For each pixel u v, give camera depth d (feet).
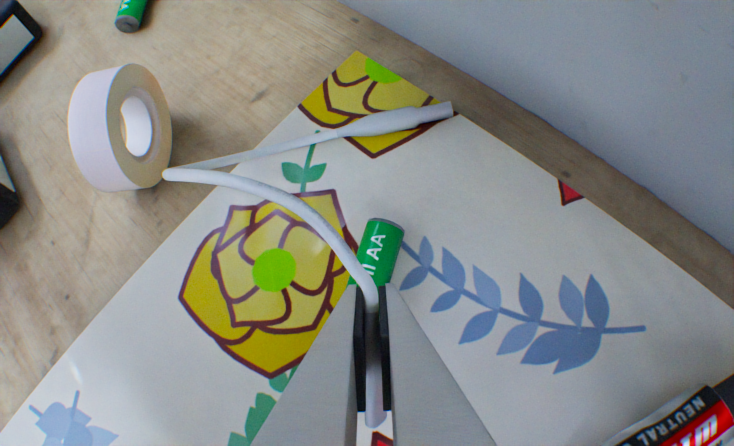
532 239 0.643
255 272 0.683
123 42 0.902
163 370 0.652
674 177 0.580
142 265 0.714
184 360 0.653
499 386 0.584
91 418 0.641
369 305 0.466
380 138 0.729
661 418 0.491
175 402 0.634
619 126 0.590
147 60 0.870
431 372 0.329
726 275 0.586
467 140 0.707
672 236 0.617
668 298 0.587
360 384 0.403
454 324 0.619
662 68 0.469
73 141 0.626
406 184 0.697
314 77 0.792
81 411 0.647
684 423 0.471
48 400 0.660
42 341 0.699
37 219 0.783
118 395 0.648
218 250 0.704
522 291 0.621
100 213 0.764
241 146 0.765
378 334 0.473
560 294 0.612
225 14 0.880
